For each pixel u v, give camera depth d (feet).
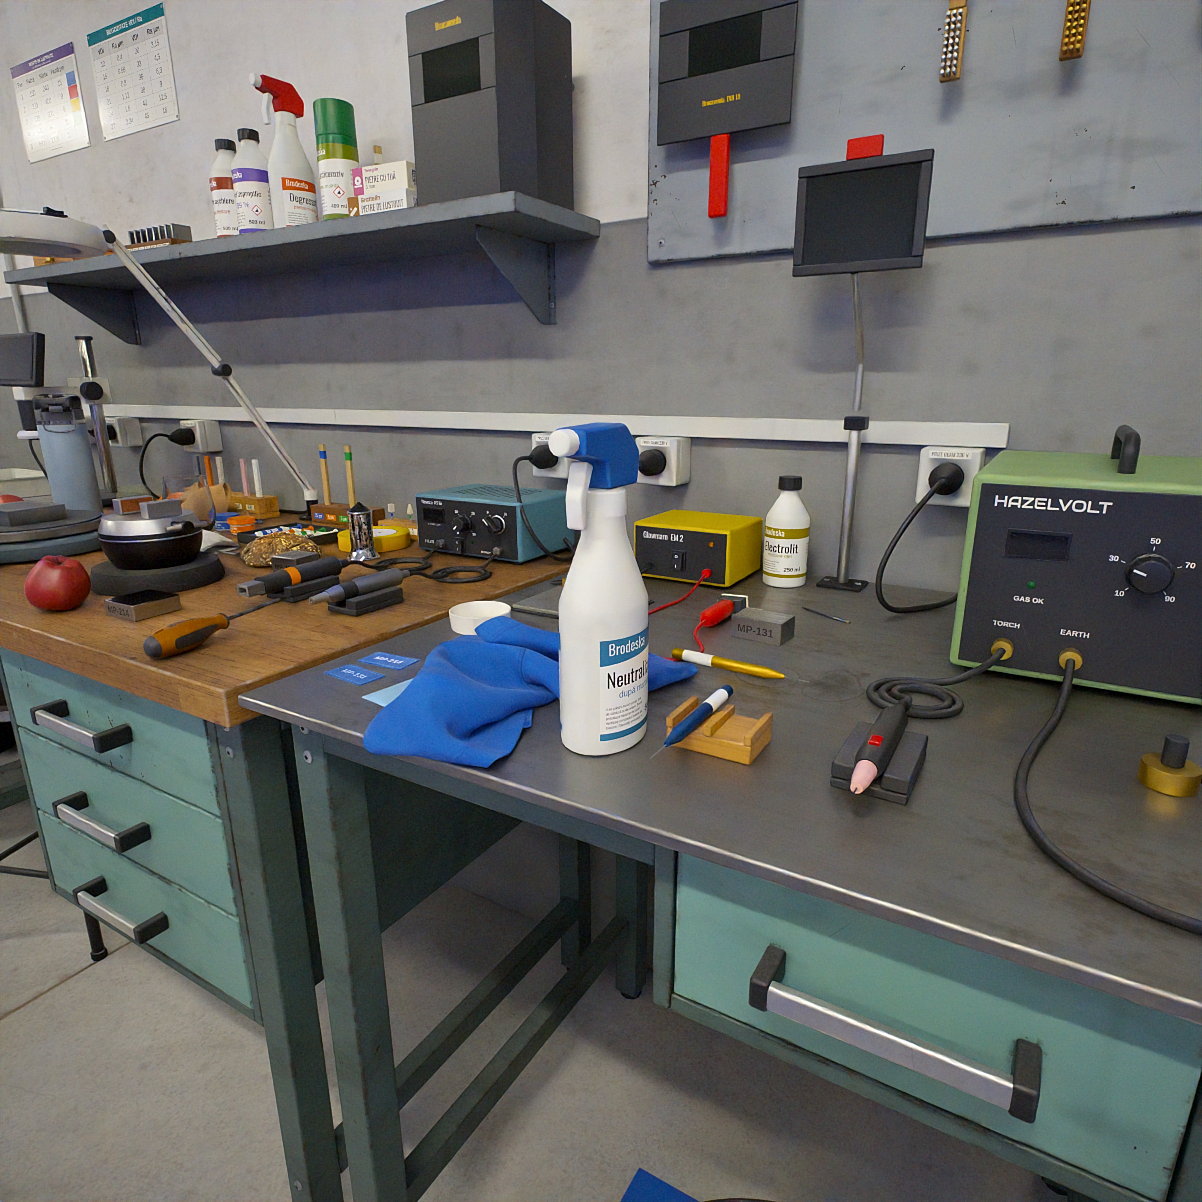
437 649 2.196
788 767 1.847
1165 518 2.053
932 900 1.370
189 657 2.600
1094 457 2.750
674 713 1.962
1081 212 2.840
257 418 4.797
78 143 5.915
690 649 2.669
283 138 4.239
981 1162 3.734
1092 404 3.010
